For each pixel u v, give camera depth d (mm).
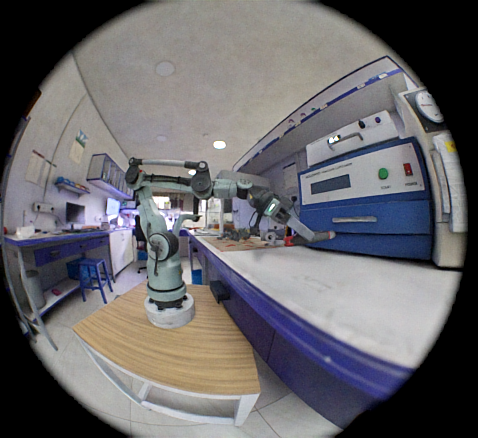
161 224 299
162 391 233
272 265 205
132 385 188
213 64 758
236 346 205
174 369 125
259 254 290
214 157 3216
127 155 2480
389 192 126
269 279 148
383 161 126
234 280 183
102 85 485
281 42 388
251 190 290
